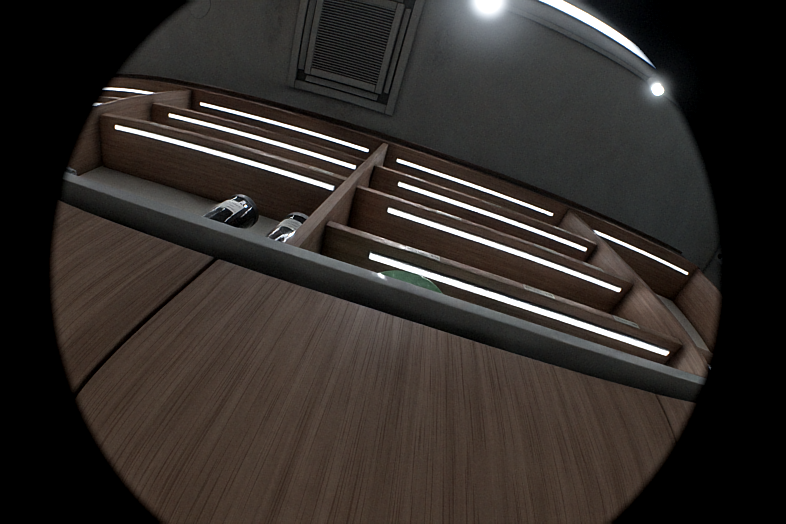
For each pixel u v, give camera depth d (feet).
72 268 0.749
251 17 6.154
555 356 1.141
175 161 3.509
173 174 3.613
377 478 0.581
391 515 0.529
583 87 6.010
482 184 5.221
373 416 0.695
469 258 3.400
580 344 1.111
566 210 5.219
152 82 4.942
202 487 0.473
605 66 5.661
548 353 1.137
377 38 6.081
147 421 0.528
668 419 0.938
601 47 5.458
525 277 3.423
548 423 0.808
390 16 5.865
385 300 1.113
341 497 0.534
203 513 0.438
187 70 6.965
